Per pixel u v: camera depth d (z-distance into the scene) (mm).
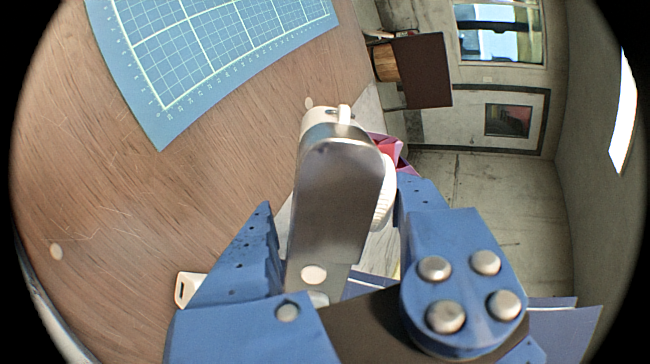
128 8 89
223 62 167
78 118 82
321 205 64
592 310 75
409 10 2258
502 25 4152
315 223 66
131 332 106
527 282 1704
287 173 250
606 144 1031
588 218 1357
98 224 98
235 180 194
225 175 185
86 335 71
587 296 996
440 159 3393
